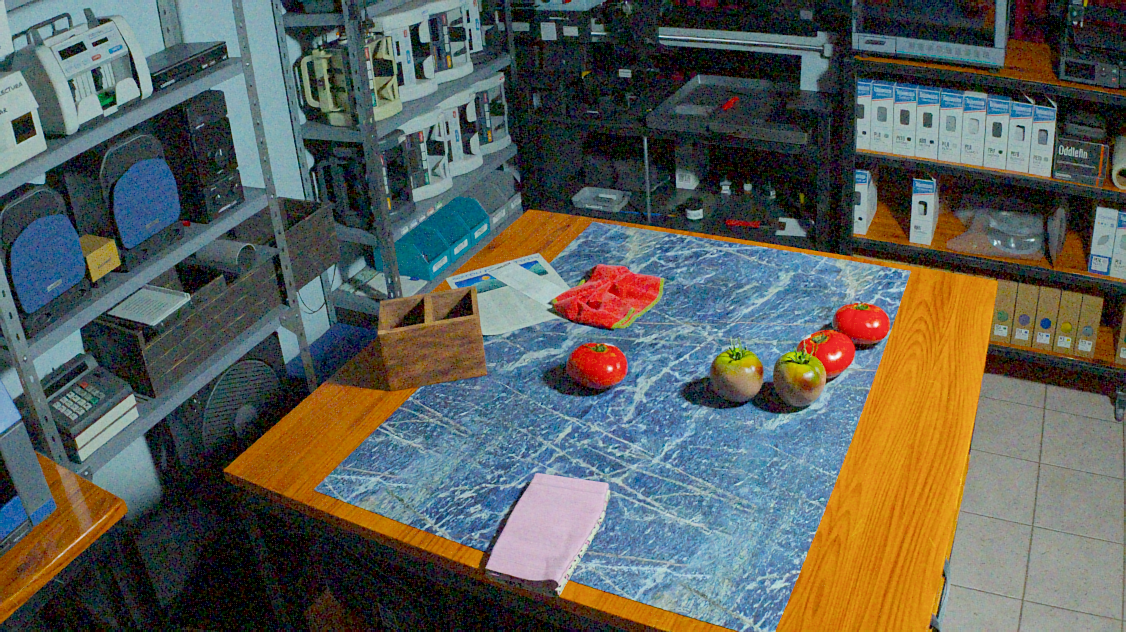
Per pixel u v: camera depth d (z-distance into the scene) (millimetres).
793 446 1416
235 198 2427
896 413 1455
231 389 2605
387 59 2929
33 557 1556
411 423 1574
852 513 1273
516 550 1265
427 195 3239
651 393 1579
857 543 1221
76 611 2402
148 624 1810
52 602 2361
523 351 1734
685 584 1199
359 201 3069
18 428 1563
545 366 1684
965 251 2901
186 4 2525
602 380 1565
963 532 2485
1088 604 2165
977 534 2469
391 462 1486
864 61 2775
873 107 2865
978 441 2816
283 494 1441
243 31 2332
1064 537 2391
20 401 2218
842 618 1112
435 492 1413
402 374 1652
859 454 1381
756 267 1921
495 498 1389
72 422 2065
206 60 2295
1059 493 2548
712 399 1546
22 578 1506
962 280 1793
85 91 2058
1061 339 2838
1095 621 2111
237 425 2631
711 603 1165
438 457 1487
